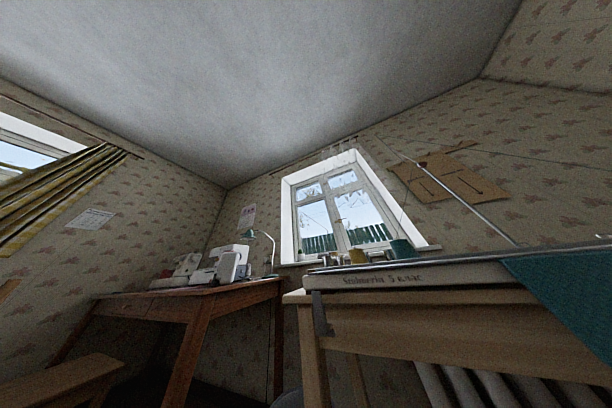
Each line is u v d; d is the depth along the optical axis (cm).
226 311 53.0
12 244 73.8
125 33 82.8
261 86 112.6
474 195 73.1
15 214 77.7
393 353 23.7
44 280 82.0
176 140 148.5
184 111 123.9
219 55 94.7
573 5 72.3
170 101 116.0
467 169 81.8
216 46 90.9
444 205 78.7
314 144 170.7
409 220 83.2
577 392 33.2
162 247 135.2
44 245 85.8
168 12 77.8
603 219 52.3
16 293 74.5
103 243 105.5
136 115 123.1
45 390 42.9
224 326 99.5
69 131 111.3
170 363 102.8
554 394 37.4
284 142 163.9
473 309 22.4
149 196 141.2
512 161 75.6
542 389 35.1
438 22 90.6
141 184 139.1
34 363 72.2
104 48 87.2
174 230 149.3
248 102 122.2
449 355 21.1
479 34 97.4
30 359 71.8
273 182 184.4
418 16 87.6
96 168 114.8
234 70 102.3
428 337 22.9
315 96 123.0
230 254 65.5
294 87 115.4
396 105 136.9
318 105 130.0
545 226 57.7
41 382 47.0
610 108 69.2
